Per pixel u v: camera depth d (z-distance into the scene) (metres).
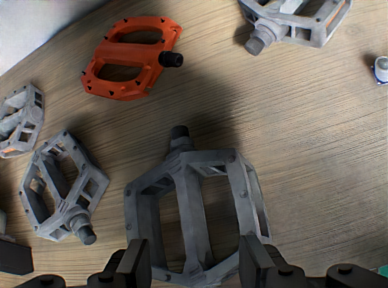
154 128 0.291
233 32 0.297
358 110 0.212
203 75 0.291
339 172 0.202
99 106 0.339
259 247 0.113
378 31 0.227
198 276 0.183
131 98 0.307
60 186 0.281
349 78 0.225
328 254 0.183
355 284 0.072
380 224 0.174
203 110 0.275
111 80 0.348
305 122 0.229
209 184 0.244
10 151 0.379
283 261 0.107
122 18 0.395
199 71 0.295
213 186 0.242
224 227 0.224
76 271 0.264
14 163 0.379
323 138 0.218
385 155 0.190
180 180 0.219
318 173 0.209
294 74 0.249
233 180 0.201
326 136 0.217
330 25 0.241
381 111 0.203
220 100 0.271
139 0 0.397
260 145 0.238
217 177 0.243
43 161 0.300
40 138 0.369
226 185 0.237
